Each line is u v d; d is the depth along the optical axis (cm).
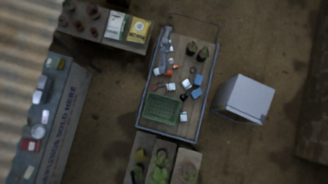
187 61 261.5
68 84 263.6
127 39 286.5
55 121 254.8
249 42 344.0
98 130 327.2
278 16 349.1
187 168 220.5
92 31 290.2
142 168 269.8
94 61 338.4
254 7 350.5
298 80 337.7
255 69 339.4
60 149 288.3
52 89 246.4
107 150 324.1
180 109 255.3
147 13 347.6
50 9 101.8
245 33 345.6
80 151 323.3
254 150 326.2
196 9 349.1
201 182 320.4
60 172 308.1
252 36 345.0
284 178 322.1
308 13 350.2
